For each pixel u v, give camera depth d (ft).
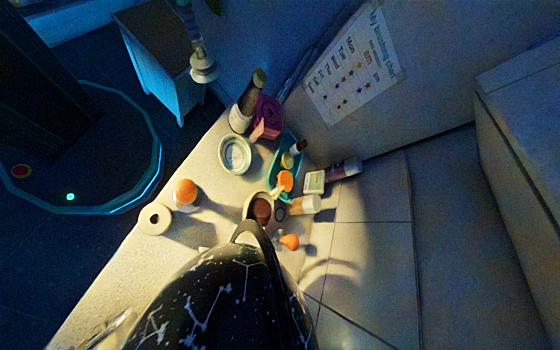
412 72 0.848
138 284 0.729
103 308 0.636
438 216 0.813
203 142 1.072
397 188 1.085
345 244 1.225
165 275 0.809
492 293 0.540
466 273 0.623
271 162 1.456
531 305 0.460
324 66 1.084
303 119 1.533
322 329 1.017
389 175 1.197
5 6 0.874
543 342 0.414
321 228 1.561
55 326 1.828
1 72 0.986
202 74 0.543
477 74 0.709
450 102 0.843
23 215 1.803
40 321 1.758
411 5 0.678
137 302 0.715
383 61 0.885
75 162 1.740
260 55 2.656
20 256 1.739
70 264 2.006
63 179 1.654
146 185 2.306
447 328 0.593
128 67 2.836
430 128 0.994
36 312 1.750
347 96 1.150
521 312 0.469
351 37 0.886
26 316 1.696
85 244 2.136
